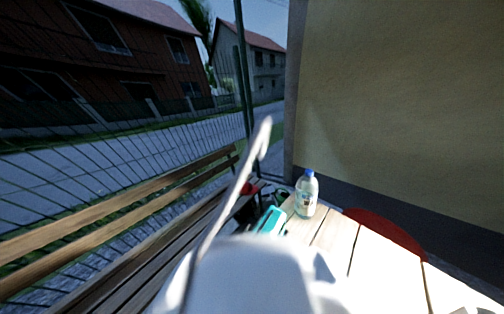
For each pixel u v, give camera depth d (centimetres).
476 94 69.3
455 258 101.0
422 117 78.4
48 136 618.0
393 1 72.2
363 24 78.8
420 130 80.7
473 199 83.4
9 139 587.3
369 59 81.1
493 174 76.6
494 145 72.7
